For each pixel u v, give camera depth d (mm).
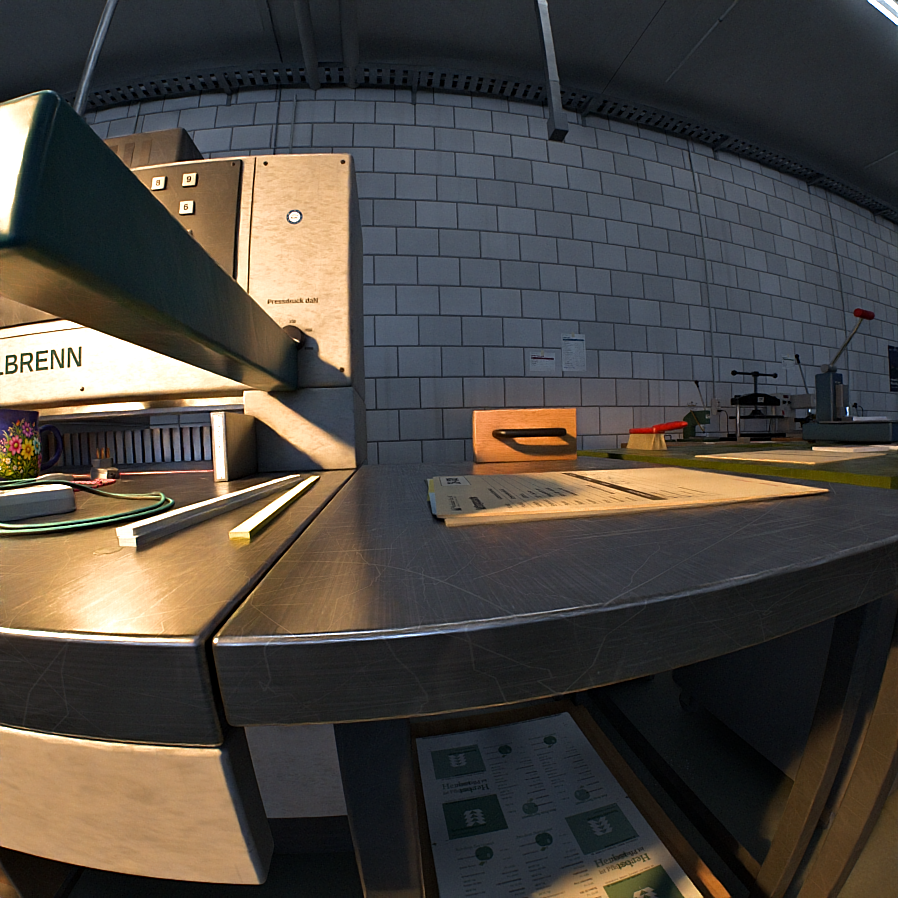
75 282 152
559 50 2403
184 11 1771
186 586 135
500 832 482
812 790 375
